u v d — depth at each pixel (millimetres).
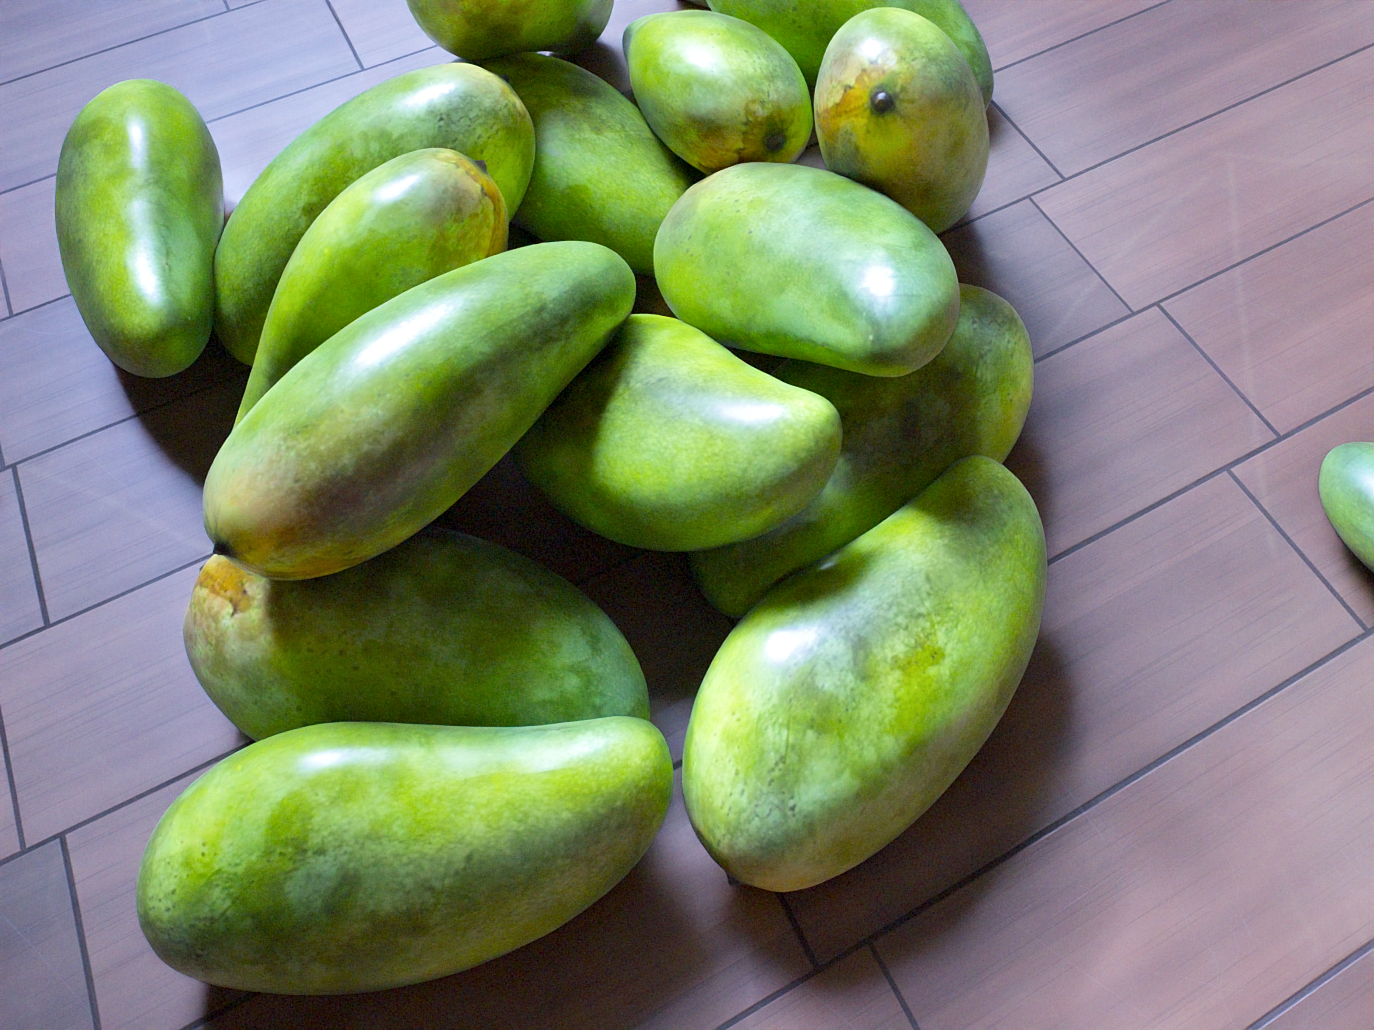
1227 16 595
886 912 364
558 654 366
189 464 455
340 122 444
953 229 518
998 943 359
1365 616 416
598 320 377
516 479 450
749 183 420
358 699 357
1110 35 588
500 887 323
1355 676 404
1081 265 506
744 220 405
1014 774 387
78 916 365
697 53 447
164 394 473
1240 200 526
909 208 427
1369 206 523
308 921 315
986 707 356
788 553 400
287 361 388
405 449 334
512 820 324
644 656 410
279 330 385
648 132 493
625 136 484
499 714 361
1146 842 375
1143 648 410
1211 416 463
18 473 453
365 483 331
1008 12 598
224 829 320
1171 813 380
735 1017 348
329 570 345
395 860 317
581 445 380
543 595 375
